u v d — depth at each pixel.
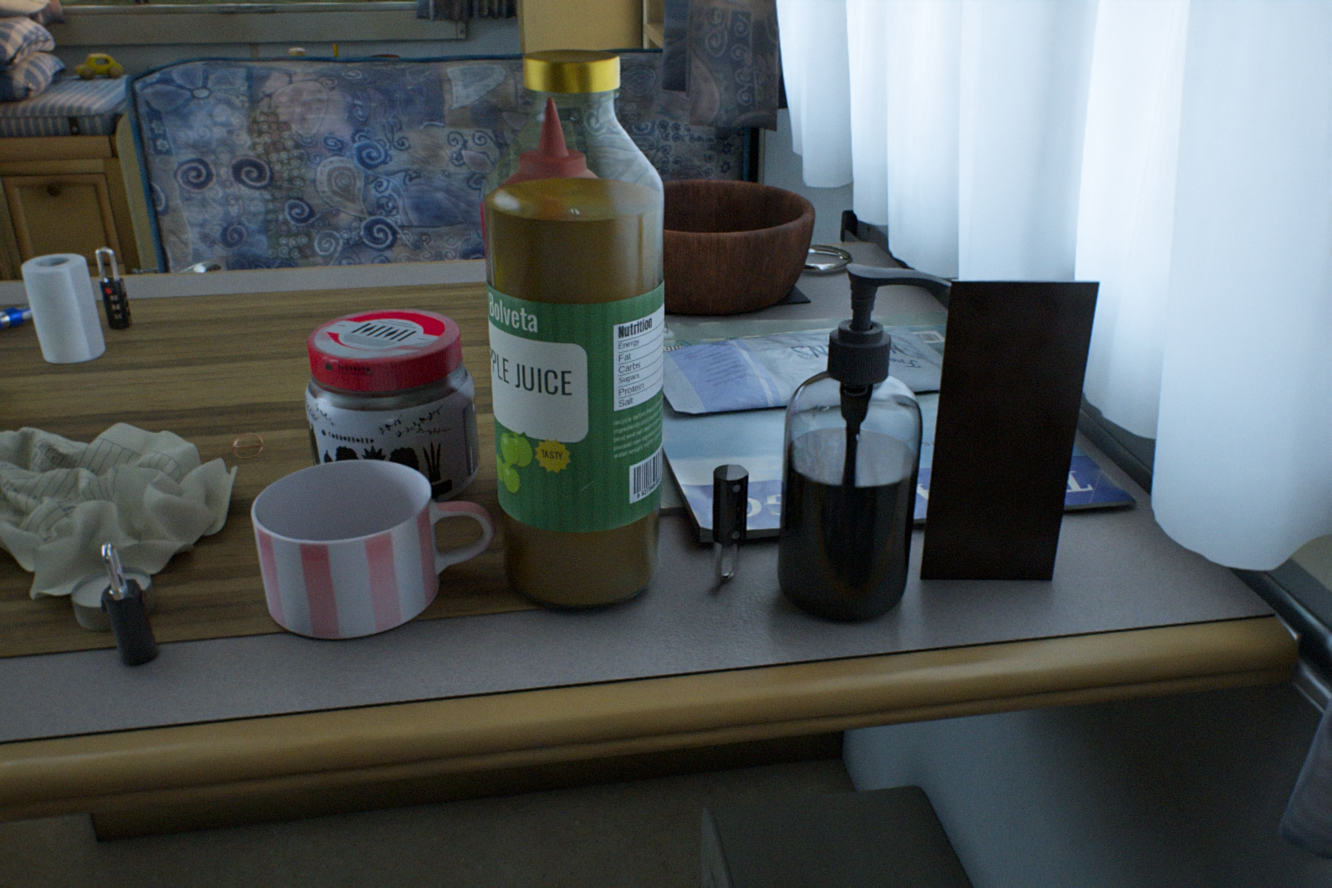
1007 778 1.040
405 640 0.603
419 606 0.620
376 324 0.720
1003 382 0.606
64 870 1.382
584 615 0.624
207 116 1.617
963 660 0.593
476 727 0.551
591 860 1.400
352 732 0.544
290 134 1.643
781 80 1.484
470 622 0.618
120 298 0.980
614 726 0.560
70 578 0.648
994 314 0.591
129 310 0.995
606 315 0.553
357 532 0.672
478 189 1.716
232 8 3.603
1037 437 0.619
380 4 3.667
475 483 0.751
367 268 1.143
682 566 0.667
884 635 0.609
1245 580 0.682
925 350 0.926
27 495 0.705
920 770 1.263
